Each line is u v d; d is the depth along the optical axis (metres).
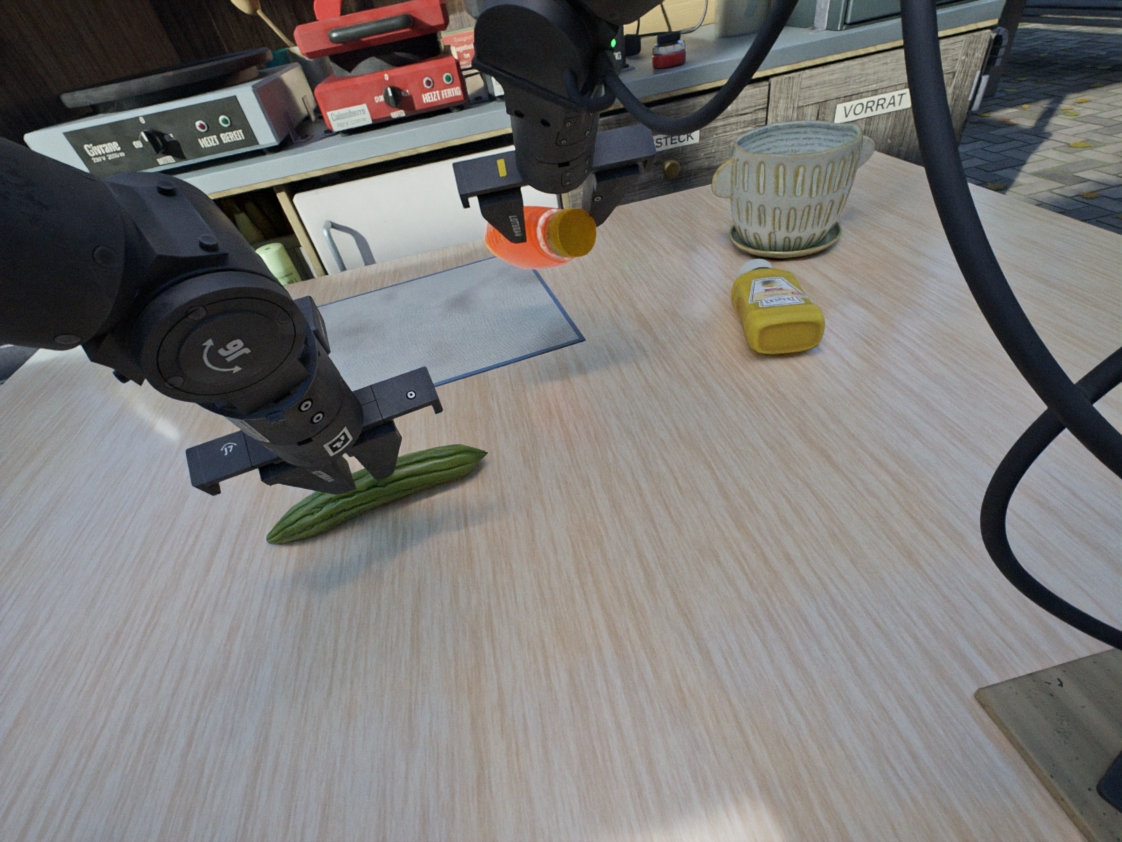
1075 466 0.379
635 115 0.230
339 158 0.927
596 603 0.359
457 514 0.439
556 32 0.232
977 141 2.860
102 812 0.309
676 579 0.362
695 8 1.311
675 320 0.610
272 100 0.941
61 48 1.083
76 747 0.341
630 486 0.432
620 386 0.533
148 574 0.444
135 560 0.459
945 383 0.463
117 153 0.893
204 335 0.183
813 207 0.616
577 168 0.358
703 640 0.328
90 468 0.574
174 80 0.867
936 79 0.106
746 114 1.003
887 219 0.715
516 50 0.250
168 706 0.352
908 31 0.108
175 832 0.295
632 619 0.346
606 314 0.645
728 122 1.006
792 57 0.955
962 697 0.283
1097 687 0.269
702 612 0.342
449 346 0.643
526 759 0.294
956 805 0.251
